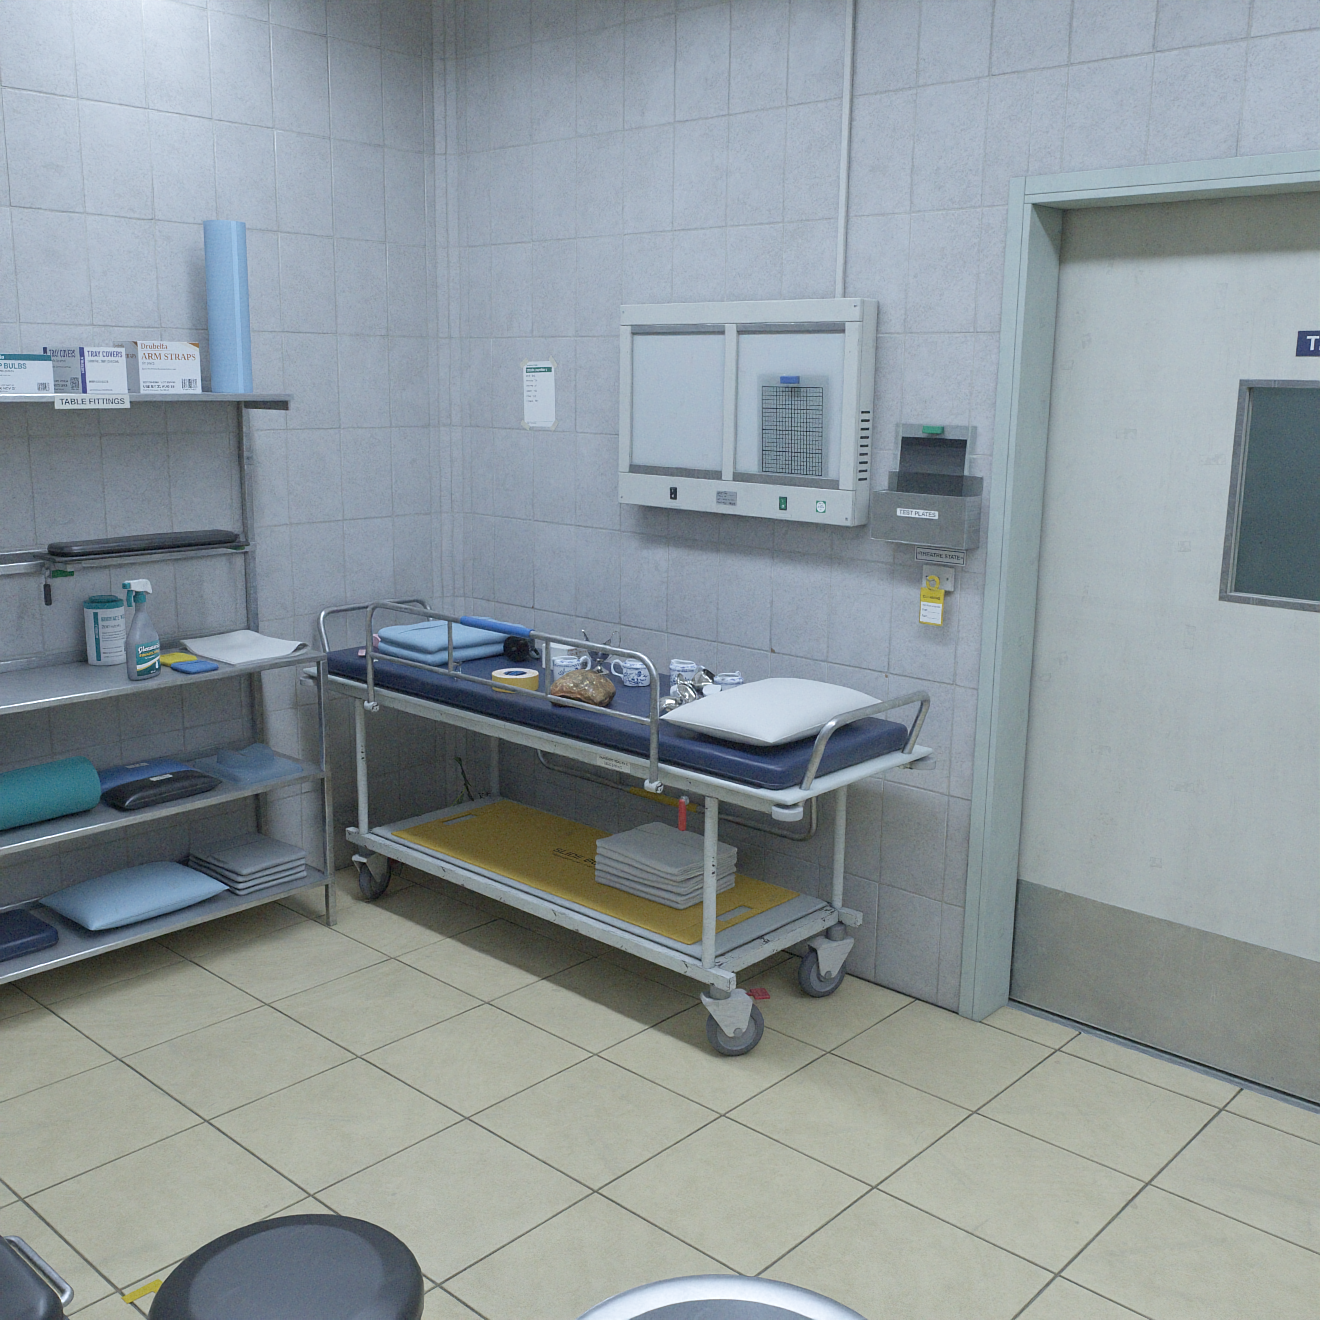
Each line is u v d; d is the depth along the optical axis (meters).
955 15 3.338
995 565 3.458
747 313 3.782
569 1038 3.564
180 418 4.074
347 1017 3.663
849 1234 2.767
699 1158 3.027
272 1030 3.585
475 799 5.033
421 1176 2.946
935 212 3.450
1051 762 3.621
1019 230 3.291
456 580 4.894
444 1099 3.258
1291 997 3.279
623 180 4.134
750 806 3.242
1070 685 3.554
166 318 3.998
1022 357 3.337
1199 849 3.382
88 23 3.716
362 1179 2.932
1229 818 3.321
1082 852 3.596
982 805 3.580
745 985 3.886
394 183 4.507
